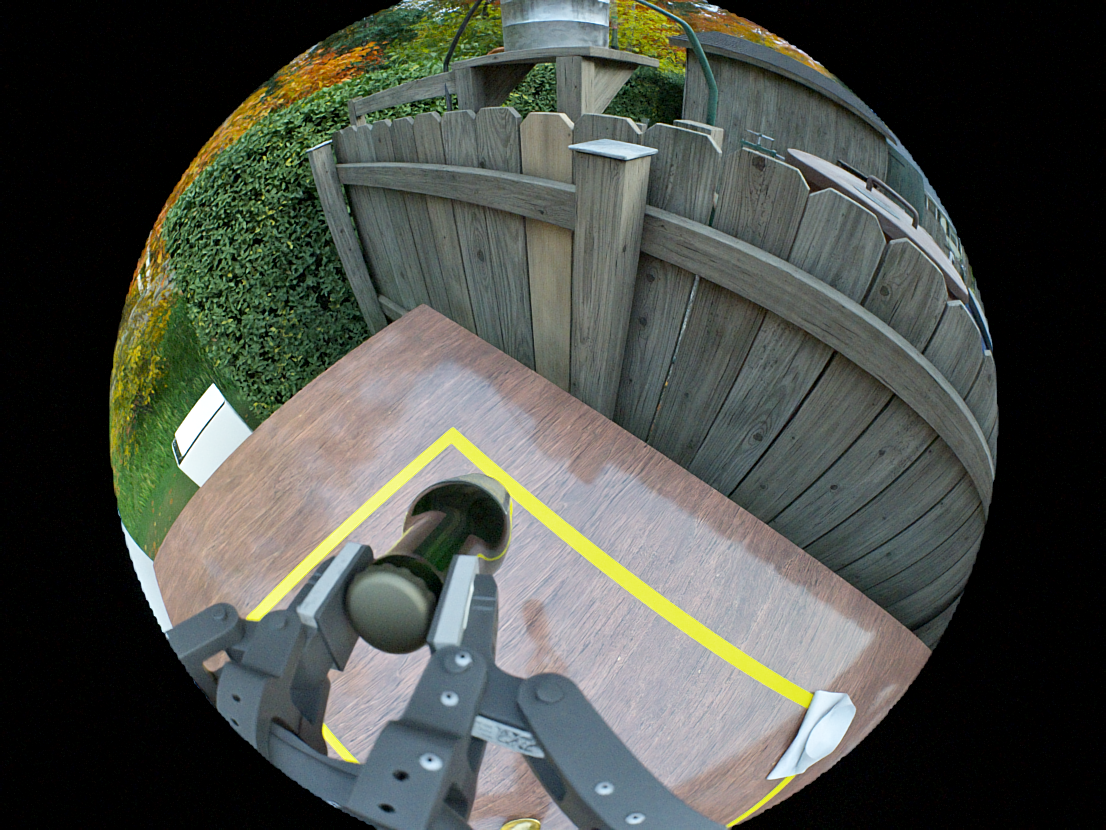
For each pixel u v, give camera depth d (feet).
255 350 4.581
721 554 1.894
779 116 6.132
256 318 4.444
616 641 1.645
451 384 2.699
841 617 1.541
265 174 3.199
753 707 1.325
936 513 1.447
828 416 1.924
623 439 2.383
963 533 1.155
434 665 0.195
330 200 3.906
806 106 5.153
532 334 3.636
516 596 1.803
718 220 1.678
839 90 3.725
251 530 1.945
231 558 1.792
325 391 2.704
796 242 1.446
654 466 2.257
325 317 5.432
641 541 1.971
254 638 0.164
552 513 2.088
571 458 2.306
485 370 2.776
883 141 3.668
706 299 2.083
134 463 4.694
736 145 7.859
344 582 0.268
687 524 2.018
